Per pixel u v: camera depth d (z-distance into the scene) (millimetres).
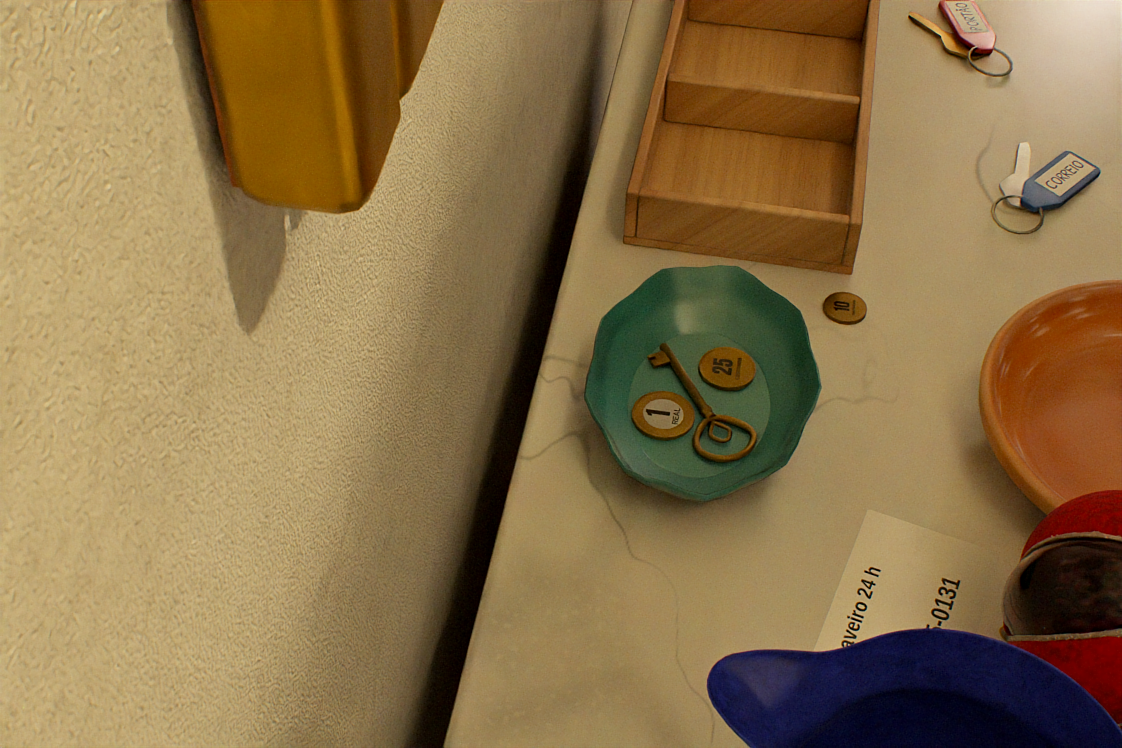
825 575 592
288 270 353
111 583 272
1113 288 669
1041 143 785
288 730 411
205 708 336
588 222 739
